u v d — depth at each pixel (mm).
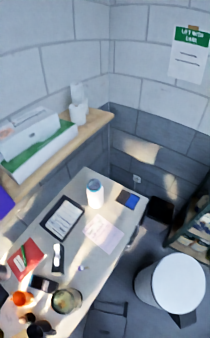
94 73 795
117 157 1454
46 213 866
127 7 549
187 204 1297
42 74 516
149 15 537
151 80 805
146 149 1188
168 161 1135
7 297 508
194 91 703
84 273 650
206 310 928
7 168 367
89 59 702
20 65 412
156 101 879
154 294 617
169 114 887
